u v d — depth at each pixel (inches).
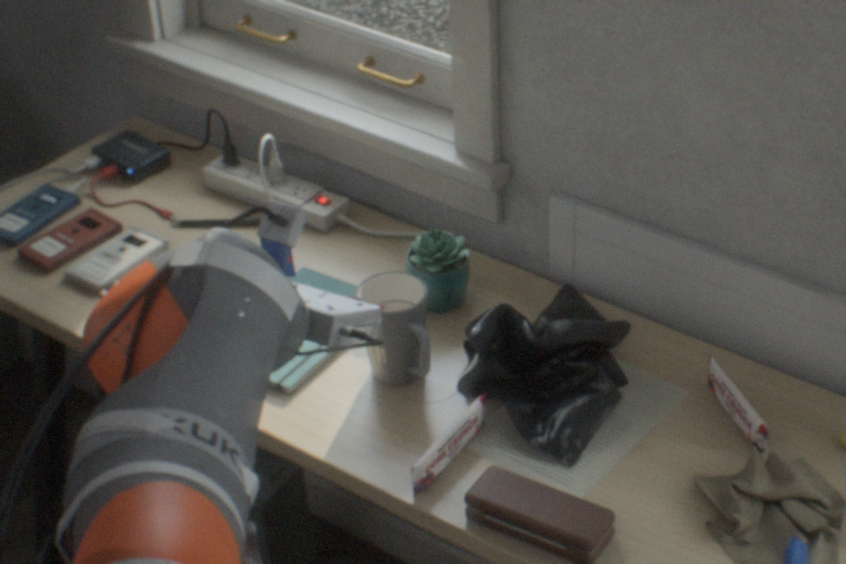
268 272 48.78
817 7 65.11
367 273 80.09
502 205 81.30
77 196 84.18
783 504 65.61
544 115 76.57
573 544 62.83
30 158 104.60
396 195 85.49
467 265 76.84
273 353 47.84
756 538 65.03
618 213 76.97
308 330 55.61
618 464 68.68
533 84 75.96
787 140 69.34
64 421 91.07
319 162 87.72
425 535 99.96
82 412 113.70
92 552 36.94
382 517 101.48
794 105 68.20
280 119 86.88
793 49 66.80
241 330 46.66
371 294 72.21
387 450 68.89
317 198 83.33
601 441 69.90
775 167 70.44
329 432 69.74
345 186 87.50
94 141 90.27
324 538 104.02
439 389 72.55
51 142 102.15
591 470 68.28
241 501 43.23
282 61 87.92
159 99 93.14
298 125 86.28
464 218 83.39
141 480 40.12
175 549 36.95
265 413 70.65
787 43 66.81
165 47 89.02
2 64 100.95
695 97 70.96
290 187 84.25
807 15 65.57
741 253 74.04
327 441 69.23
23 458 42.91
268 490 90.95
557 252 79.75
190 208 84.61
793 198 70.74
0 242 81.28
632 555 64.07
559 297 76.36
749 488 65.46
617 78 72.90
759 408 72.18
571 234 78.56
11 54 99.77
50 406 44.32
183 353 45.21
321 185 88.62
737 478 66.29
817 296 71.85
